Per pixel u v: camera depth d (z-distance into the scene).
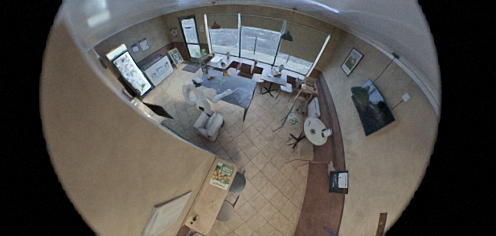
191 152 0.451
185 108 2.560
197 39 3.118
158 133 0.232
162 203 0.238
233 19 2.279
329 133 1.259
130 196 0.111
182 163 0.383
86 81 0.051
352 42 1.129
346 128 1.041
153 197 0.197
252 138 2.113
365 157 0.543
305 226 0.638
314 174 1.279
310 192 1.095
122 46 1.500
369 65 0.768
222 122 2.133
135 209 0.107
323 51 1.934
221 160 0.990
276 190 1.359
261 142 2.051
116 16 0.251
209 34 2.969
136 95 2.733
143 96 2.641
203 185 0.764
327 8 0.387
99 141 0.073
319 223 0.507
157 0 0.357
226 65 2.722
